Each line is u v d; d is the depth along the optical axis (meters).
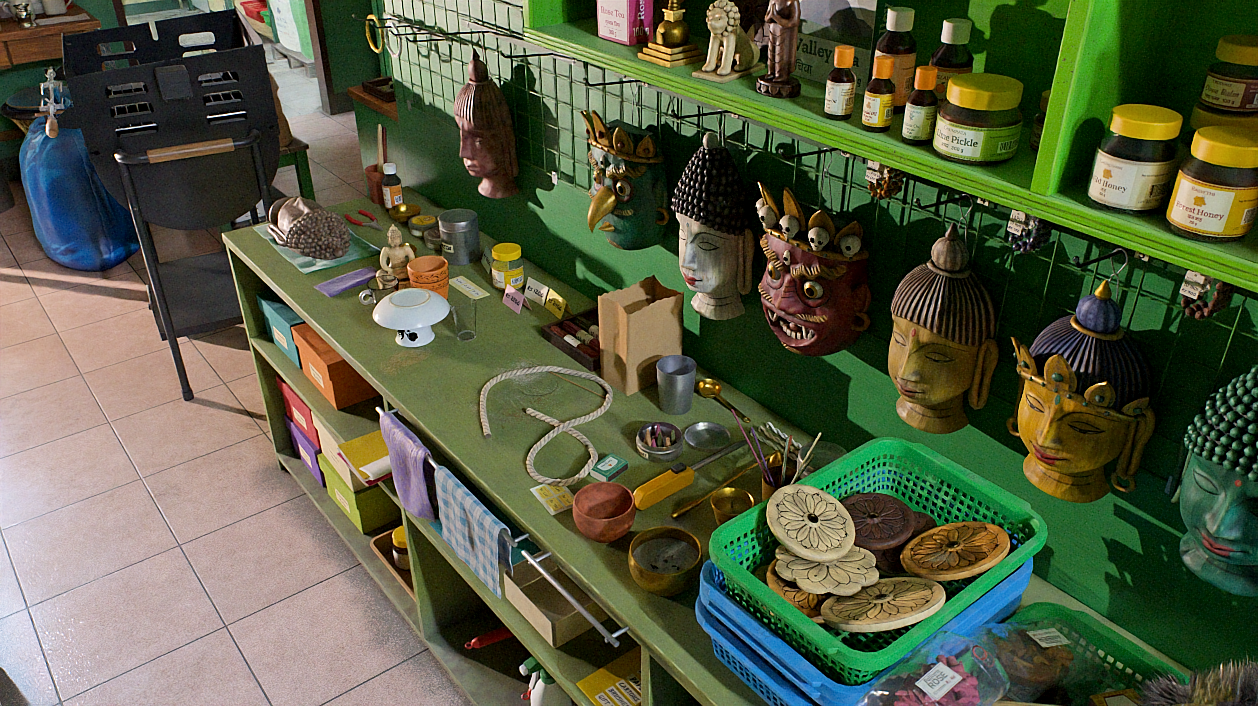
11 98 4.251
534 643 1.624
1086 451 1.134
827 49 1.285
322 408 2.220
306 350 2.241
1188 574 1.175
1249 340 1.032
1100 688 1.166
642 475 1.550
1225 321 1.046
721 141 1.584
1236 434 0.973
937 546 1.176
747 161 1.551
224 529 2.507
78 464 2.745
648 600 1.320
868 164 1.272
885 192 1.267
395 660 2.137
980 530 1.179
